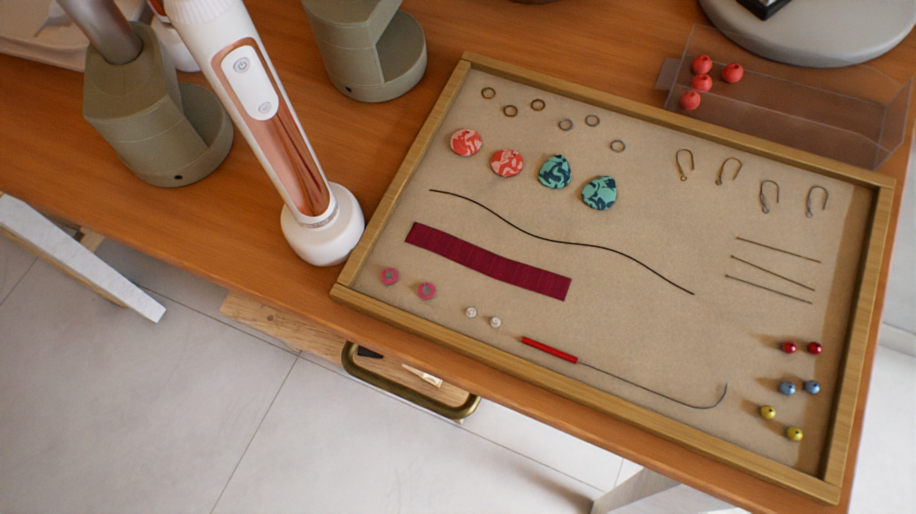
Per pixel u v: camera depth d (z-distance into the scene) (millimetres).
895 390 1067
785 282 377
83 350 1176
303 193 341
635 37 474
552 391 359
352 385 1120
